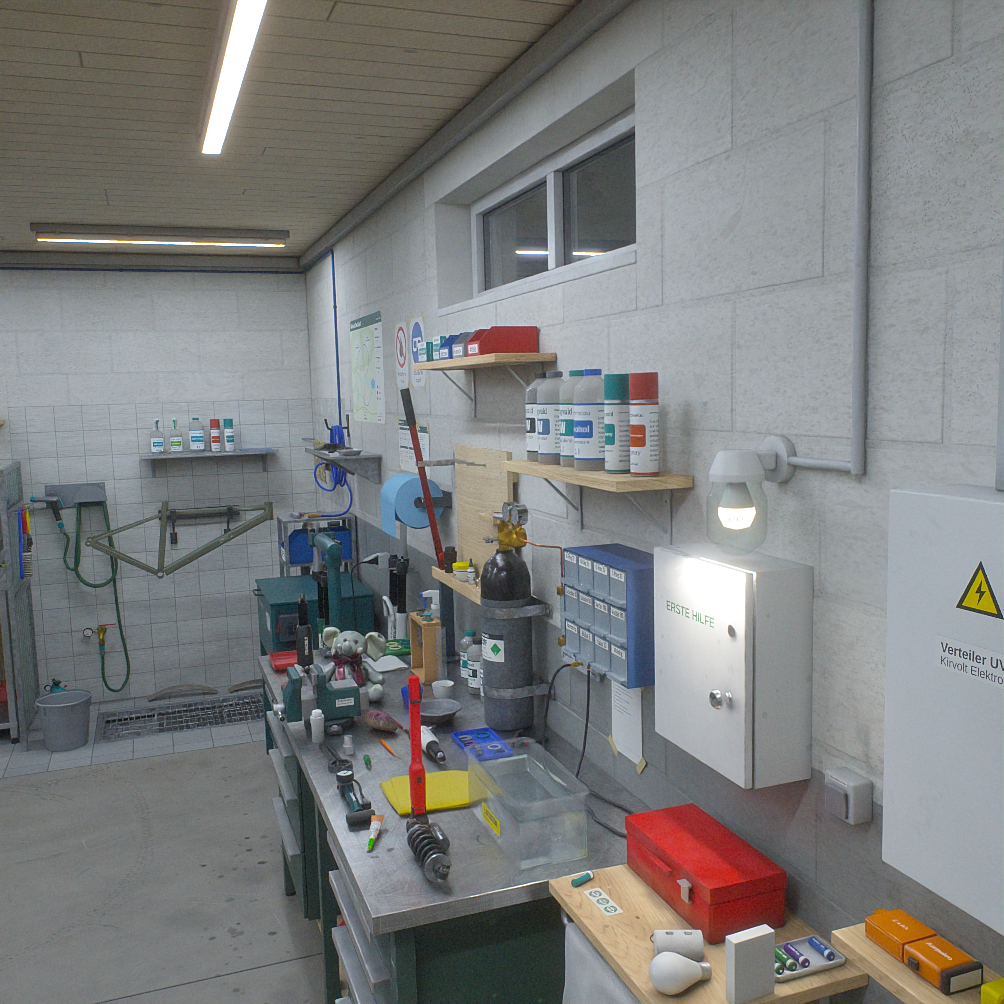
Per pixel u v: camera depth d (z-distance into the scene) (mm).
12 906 3566
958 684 1151
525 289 2672
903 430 1373
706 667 1664
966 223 1246
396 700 2977
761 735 1577
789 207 1578
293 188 4074
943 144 1272
